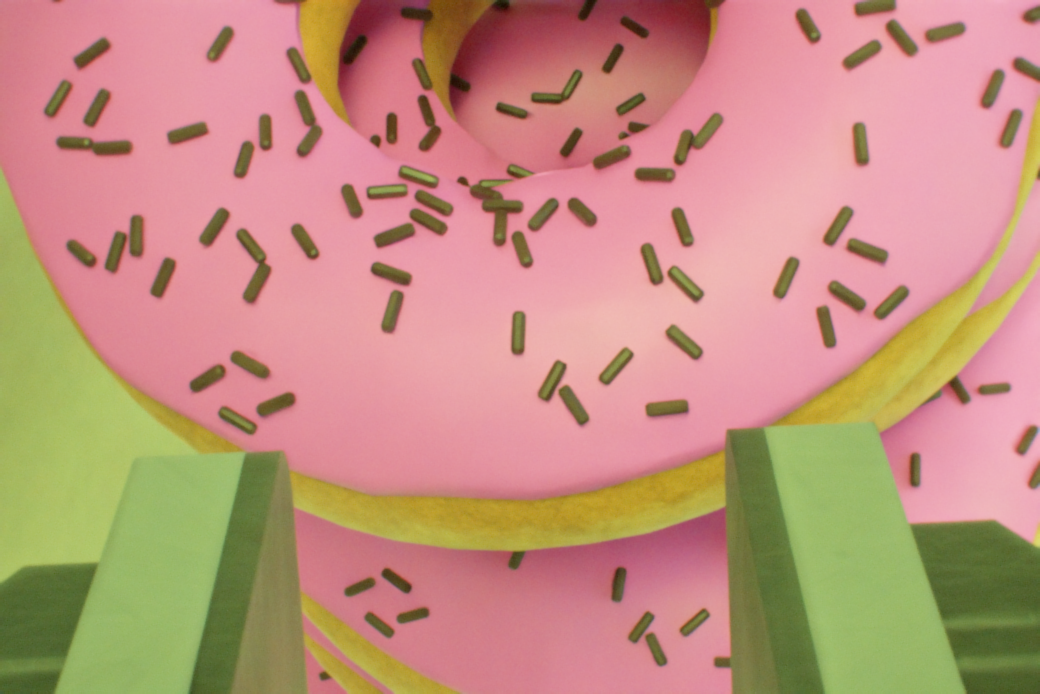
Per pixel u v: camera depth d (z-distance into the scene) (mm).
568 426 270
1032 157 284
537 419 270
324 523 341
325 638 377
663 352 269
